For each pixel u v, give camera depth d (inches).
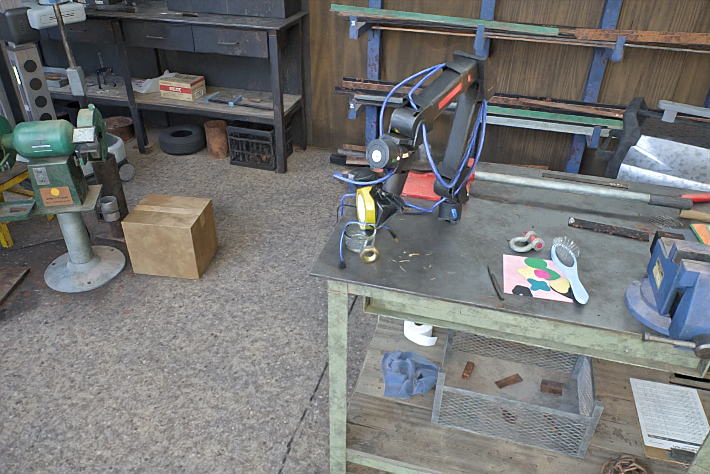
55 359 87.12
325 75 144.77
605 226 57.29
